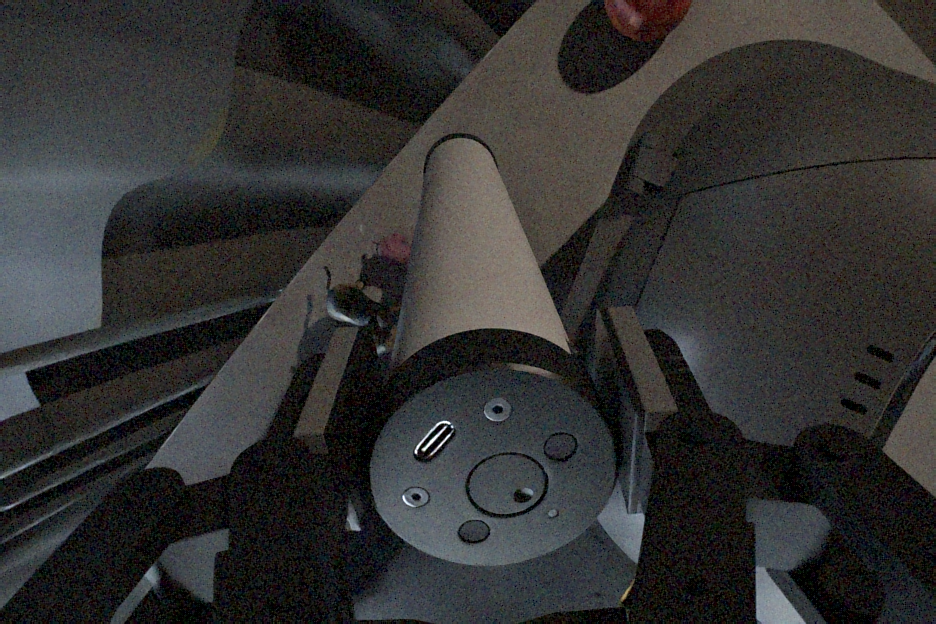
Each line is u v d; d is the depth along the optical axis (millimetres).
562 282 516
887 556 63
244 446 647
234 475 85
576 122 485
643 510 97
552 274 517
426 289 144
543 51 480
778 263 181
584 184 494
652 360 103
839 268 172
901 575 61
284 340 604
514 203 513
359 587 610
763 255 184
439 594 616
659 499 75
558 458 107
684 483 76
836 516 72
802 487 78
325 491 92
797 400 180
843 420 175
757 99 205
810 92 191
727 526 64
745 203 189
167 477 86
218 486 91
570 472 107
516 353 102
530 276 151
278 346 608
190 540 82
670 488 76
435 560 609
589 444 105
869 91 181
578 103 482
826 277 174
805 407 179
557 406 101
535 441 104
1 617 64
